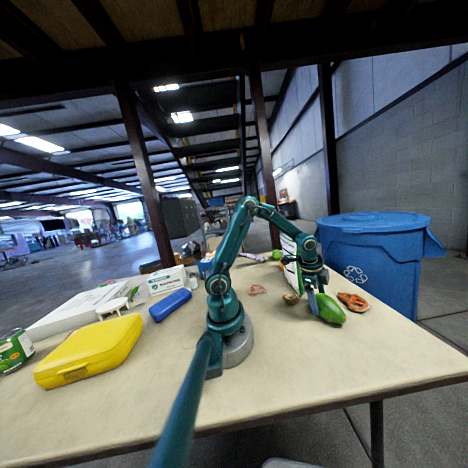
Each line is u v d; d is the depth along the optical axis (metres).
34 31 0.968
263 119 1.219
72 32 1.004
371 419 0.375
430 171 1.909
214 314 0.337
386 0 1.121
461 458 0.507
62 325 0.532
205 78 1.225
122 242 8.378
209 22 1.074
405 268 0.874
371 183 2.735
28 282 3.531
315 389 0.265
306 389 0.267
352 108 3.006
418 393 0.674
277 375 0.296
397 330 0.344
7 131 5.655
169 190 17.799
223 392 0.283
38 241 12.186
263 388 0.279
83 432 0.260
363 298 0.441
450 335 0.888
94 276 3.144
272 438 0.617
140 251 4.974
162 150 8.856
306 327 0.391
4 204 12.842
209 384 0.300
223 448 0.612
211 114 6.505
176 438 0.090
